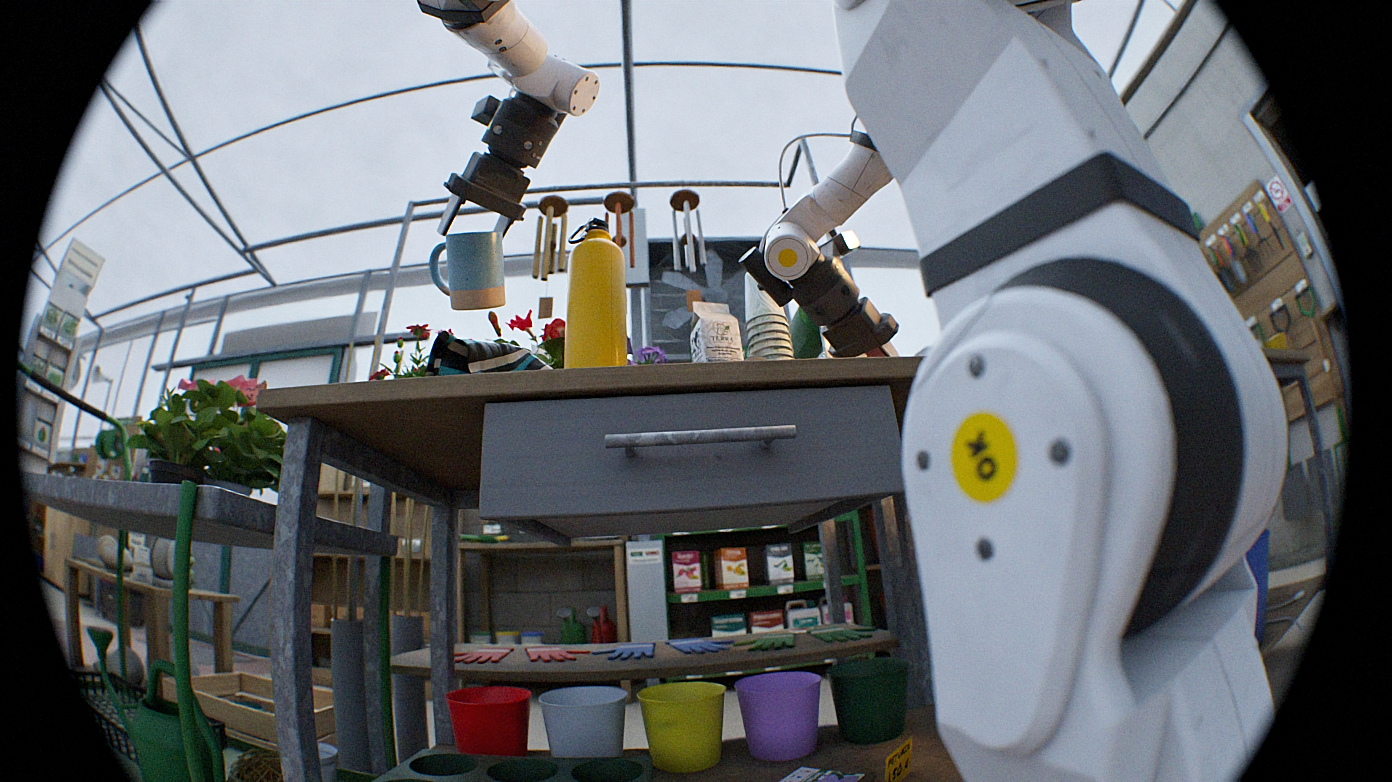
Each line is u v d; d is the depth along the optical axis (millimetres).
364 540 758
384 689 787
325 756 663
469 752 602
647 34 2294
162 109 1789
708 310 869
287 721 357
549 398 480
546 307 1399
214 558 2504
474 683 2480
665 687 757
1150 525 93
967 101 192
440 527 845
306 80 2096
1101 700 95
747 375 480
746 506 449
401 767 487
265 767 481
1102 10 1844
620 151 2936
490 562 2729
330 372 3012
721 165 3092
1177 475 94
